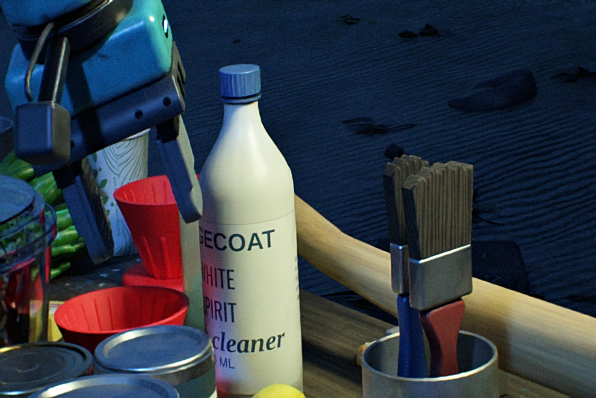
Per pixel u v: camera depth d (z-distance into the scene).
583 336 1.249
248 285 1.371
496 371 1.177
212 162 1.376
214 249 1.376
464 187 1.162
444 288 1.161
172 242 1.727
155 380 1.111
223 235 1.368
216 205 1.366
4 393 1.247
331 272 1.496
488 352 1.203
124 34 0.977
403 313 1.192
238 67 1.382
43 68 0.953
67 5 0.960
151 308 1.456
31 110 0.909
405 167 1.172
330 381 1.483
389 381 1.155
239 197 1.359
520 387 1.441
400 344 1.201
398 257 1.182
